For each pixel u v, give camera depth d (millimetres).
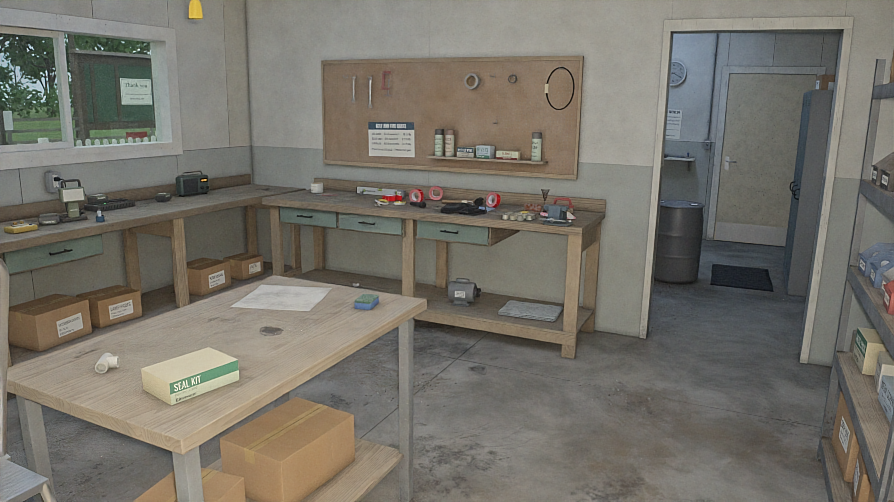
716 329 4698
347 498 2245
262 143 5632
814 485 2717
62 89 4087
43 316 3587
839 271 3895
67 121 4136
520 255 4790
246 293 2487
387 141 5054
